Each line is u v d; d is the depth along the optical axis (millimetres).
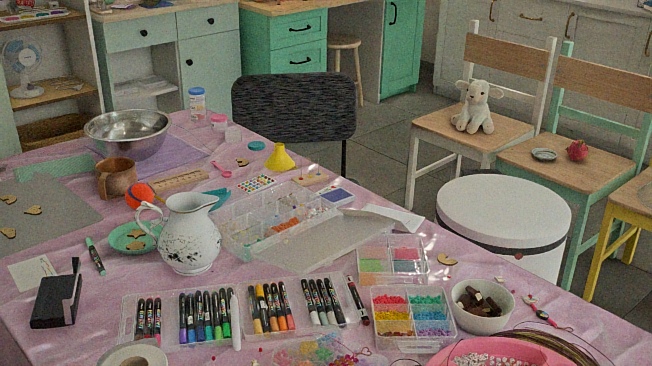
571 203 3075
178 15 3224
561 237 1571
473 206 1629
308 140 2189
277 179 1629
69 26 3093
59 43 3170
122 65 3436
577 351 1080
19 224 1412
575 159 2415
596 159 2460
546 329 1132
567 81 2553
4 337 1180
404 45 4187
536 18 3663
